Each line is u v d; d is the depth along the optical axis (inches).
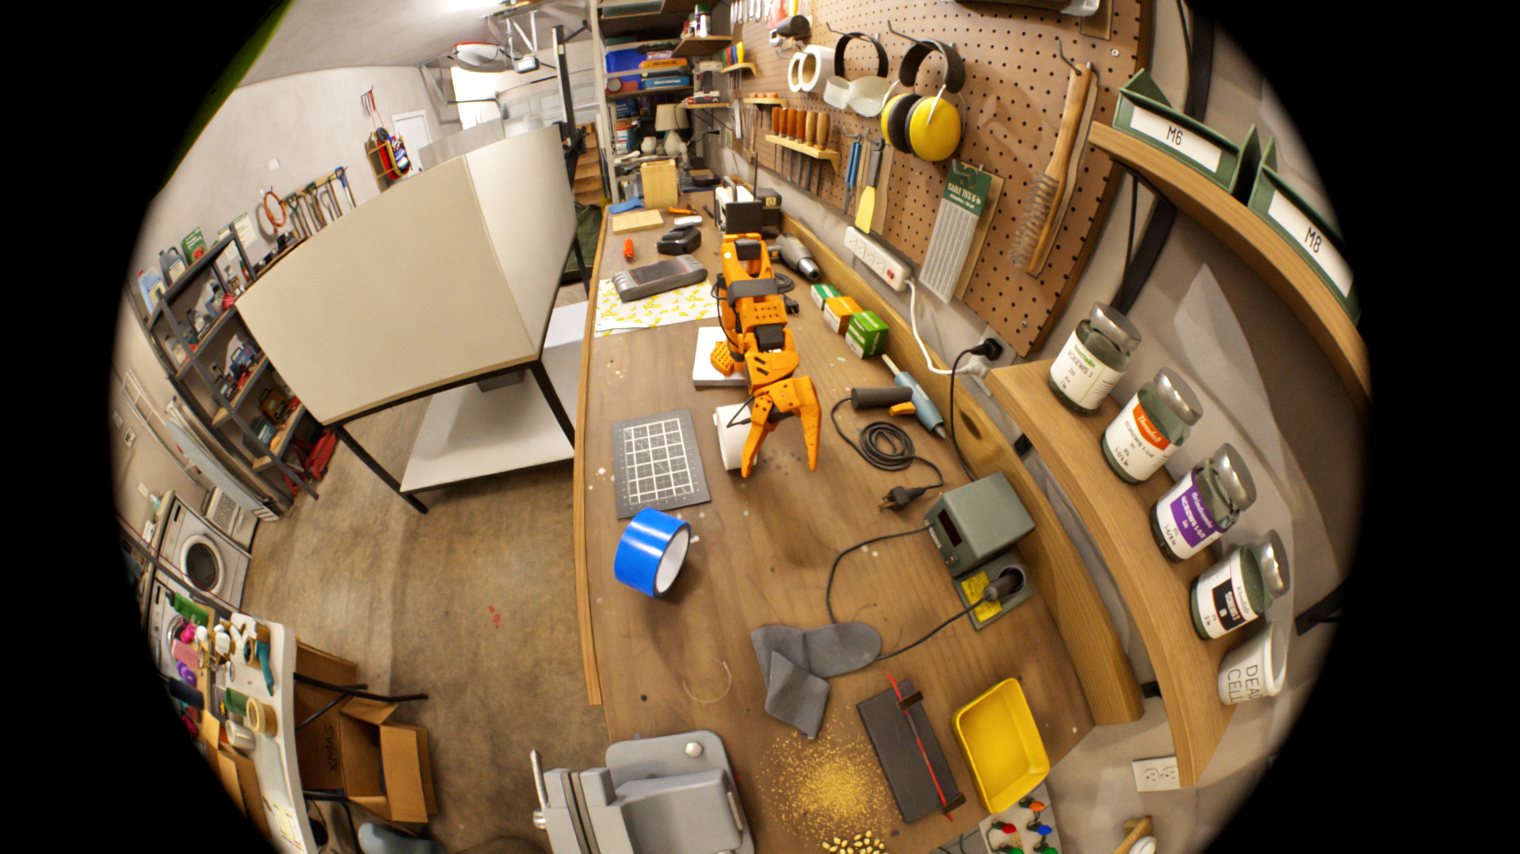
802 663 13.53
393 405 36.28
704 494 19.66
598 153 121.20
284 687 10.00
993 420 20.01
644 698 12.84
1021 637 13.60
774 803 9.81
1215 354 5.74
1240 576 3.09
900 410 22.68
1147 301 8.54
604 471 20.69
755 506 19.35
